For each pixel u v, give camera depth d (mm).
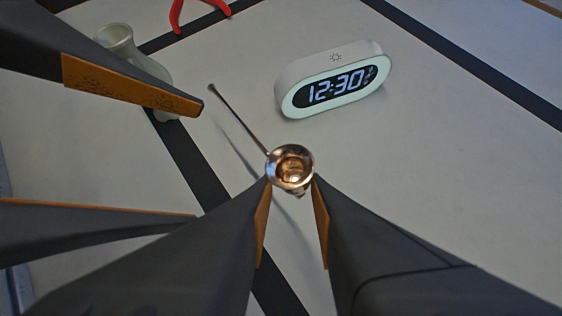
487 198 280
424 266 56
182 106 149
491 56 378
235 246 67
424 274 53
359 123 334
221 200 294
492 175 292
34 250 78
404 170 300
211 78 386
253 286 250
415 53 389
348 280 58
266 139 330
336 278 72
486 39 396
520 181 287
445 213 274
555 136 311
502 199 278
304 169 137
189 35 435
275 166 139
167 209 292
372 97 353
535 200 276
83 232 84
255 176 306
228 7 430
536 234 260
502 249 255
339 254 68
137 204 297
